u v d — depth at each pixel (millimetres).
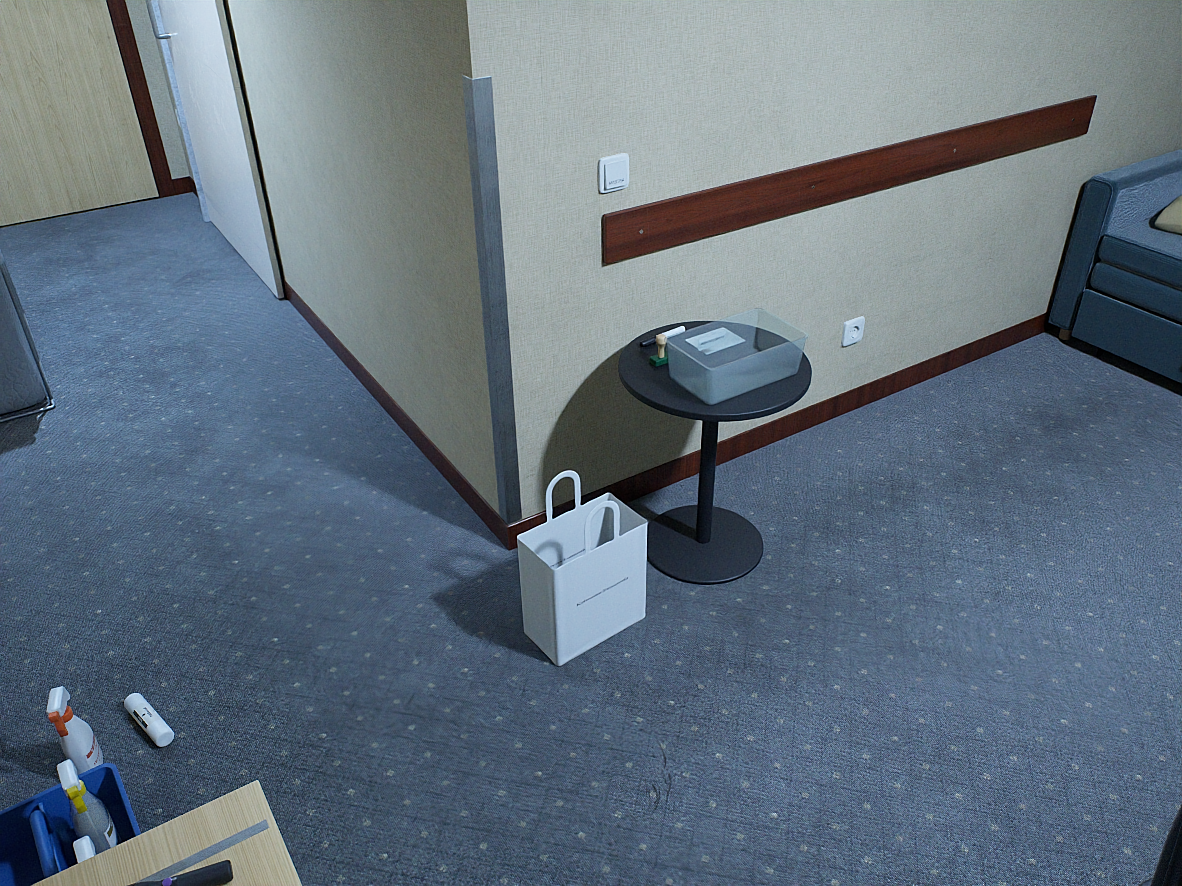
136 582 2460
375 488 2785
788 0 2217
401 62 2160
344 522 2655
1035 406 3114
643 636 2281
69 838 1848
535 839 1839
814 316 2794
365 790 1934
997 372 3300
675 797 1912
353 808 1900
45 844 1621
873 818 1868
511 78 1933
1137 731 2033
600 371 2435
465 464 2649
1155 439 2948
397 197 2449
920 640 2259
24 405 3131
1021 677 2161
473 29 1843
